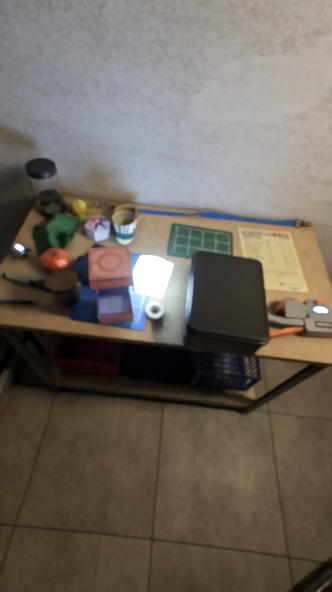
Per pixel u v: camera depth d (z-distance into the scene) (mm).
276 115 825
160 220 1076
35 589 1112
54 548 1177
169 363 1467
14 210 1220
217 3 655
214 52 723
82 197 1117
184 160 962
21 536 1190
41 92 833
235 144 902
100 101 836
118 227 907
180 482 1335
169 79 776
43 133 931
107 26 702
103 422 1455
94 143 942
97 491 1291
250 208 1100
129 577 1147
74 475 1318
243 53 720
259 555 1217
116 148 949
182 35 702
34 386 1528
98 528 1220
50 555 1165
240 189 1035
